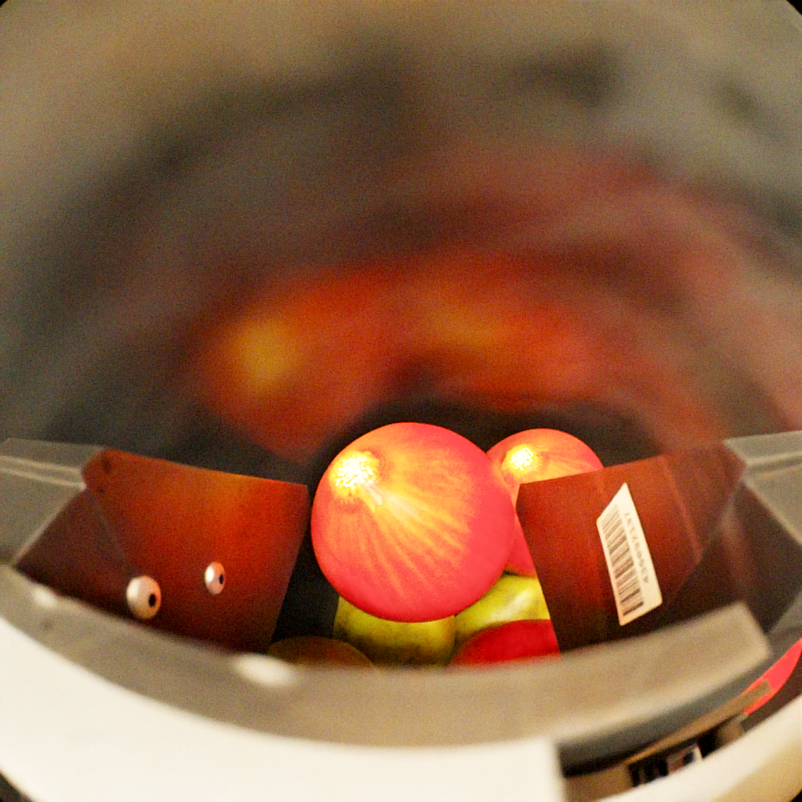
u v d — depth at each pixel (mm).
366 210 70
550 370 141
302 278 76
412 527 92
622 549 51
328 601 201
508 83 51
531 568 142
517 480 136
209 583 53
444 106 55
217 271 62
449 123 58
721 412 112
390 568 92
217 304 67
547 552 87
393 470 97
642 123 54
